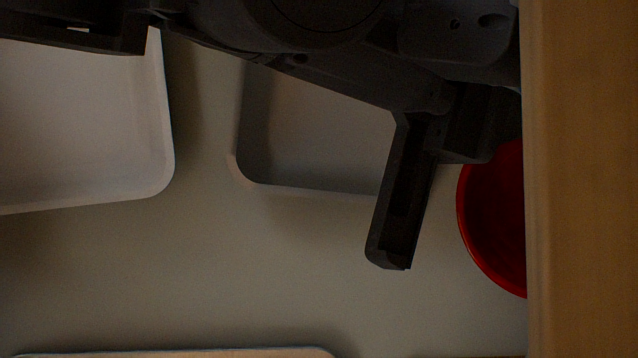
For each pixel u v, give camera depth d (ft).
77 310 3.807
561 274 0.887
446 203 3.807
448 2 2.012
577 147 0.887
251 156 3.775
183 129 3.807
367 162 3.800
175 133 3.807
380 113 3.800
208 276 3.807
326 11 1.921
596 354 0.887
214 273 3.807
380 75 2.196
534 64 0.892
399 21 2.167
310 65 2.177
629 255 0.887
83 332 3.807
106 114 3.800
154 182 3.722
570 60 0.887
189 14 2.026
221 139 3.807
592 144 0.887
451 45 1.994
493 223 3.734
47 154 3.800
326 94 3.800
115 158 3.800
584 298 0.887
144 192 3.715
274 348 3.749
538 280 0.893
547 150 0.887
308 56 2.163
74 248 3.807
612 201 0.887
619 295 0.887
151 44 3.718
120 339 3.807
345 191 3.734
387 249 2.252
